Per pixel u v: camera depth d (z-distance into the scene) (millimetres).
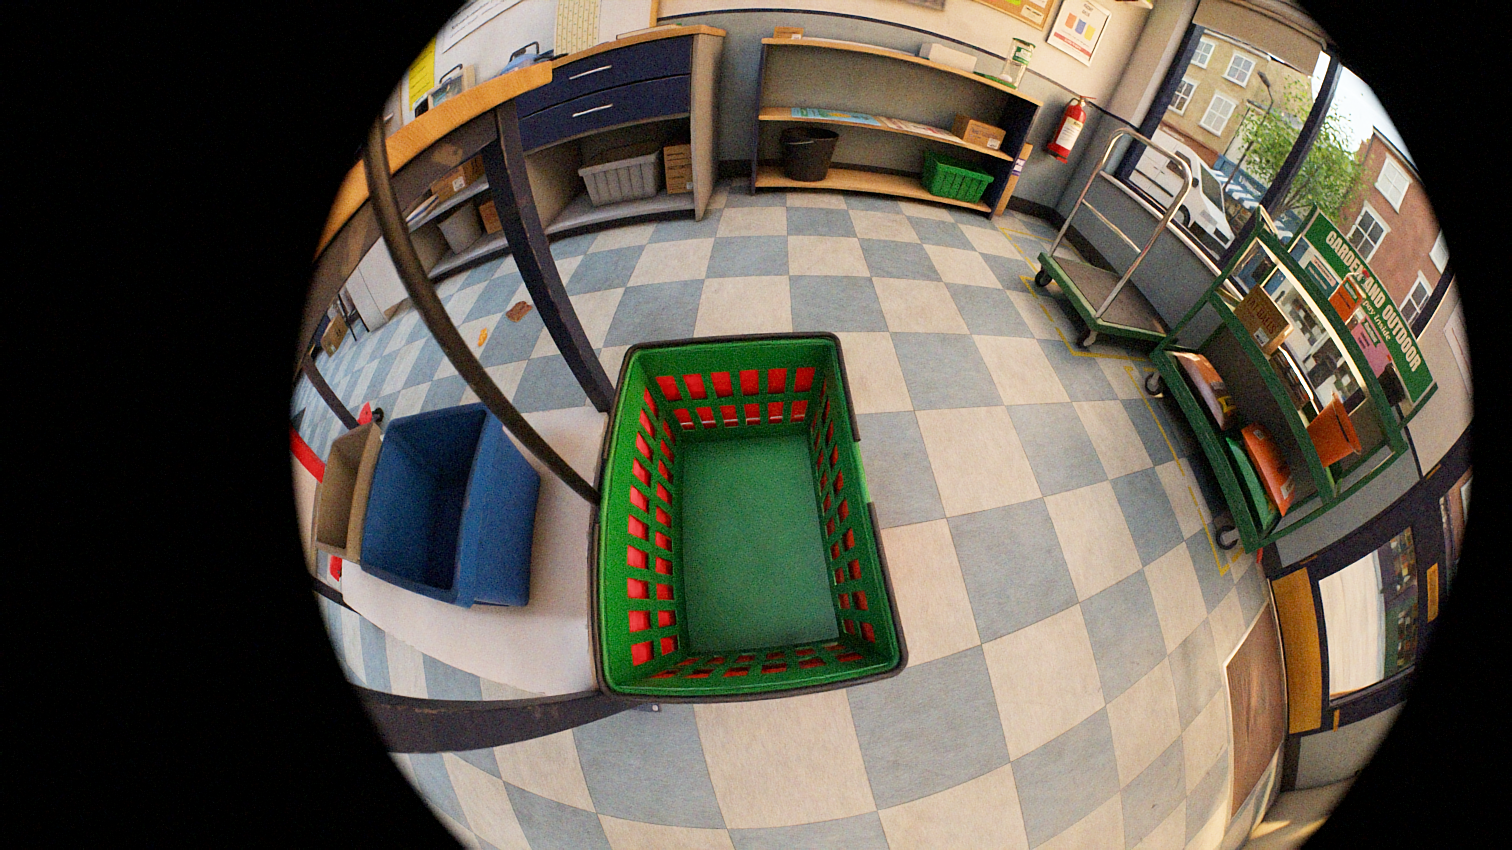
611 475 338
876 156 1673
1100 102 1368
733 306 1019
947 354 1098
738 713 487
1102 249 1822
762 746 461
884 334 1084
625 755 362
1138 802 415
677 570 462
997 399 1042
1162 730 548
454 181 526
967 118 1383
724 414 578
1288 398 649
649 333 896
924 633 649
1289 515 837
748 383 540
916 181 1804
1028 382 1120
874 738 512
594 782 293
